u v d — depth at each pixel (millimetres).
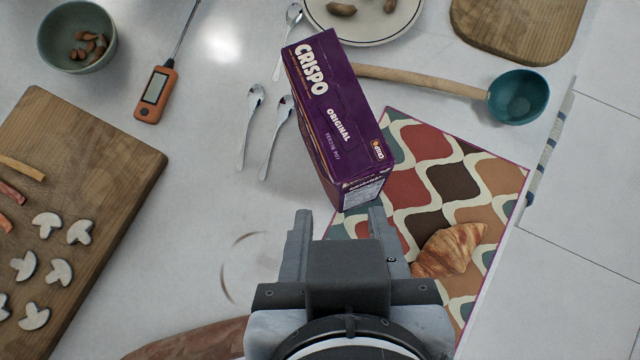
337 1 669
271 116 640
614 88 1615
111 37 654
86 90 653
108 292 594
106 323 586
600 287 1474
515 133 630
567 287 1475
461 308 582
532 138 628
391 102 642
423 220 606
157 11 678
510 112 631
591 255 1495
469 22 646
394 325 147
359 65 630
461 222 605
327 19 659
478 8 651
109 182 602
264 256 601
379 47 660
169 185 622
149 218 613
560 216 1523
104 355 578
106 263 599
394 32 647
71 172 605
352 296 152
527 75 607
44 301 571
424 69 652
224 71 656
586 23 663
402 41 661
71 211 594
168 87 635
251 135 635
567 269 1487
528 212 1528
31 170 600
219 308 588
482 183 616
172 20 674
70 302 570
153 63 660
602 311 1458
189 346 547
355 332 140
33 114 623
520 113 624
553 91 642
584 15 666
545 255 1498
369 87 647
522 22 645
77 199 598
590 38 1656
